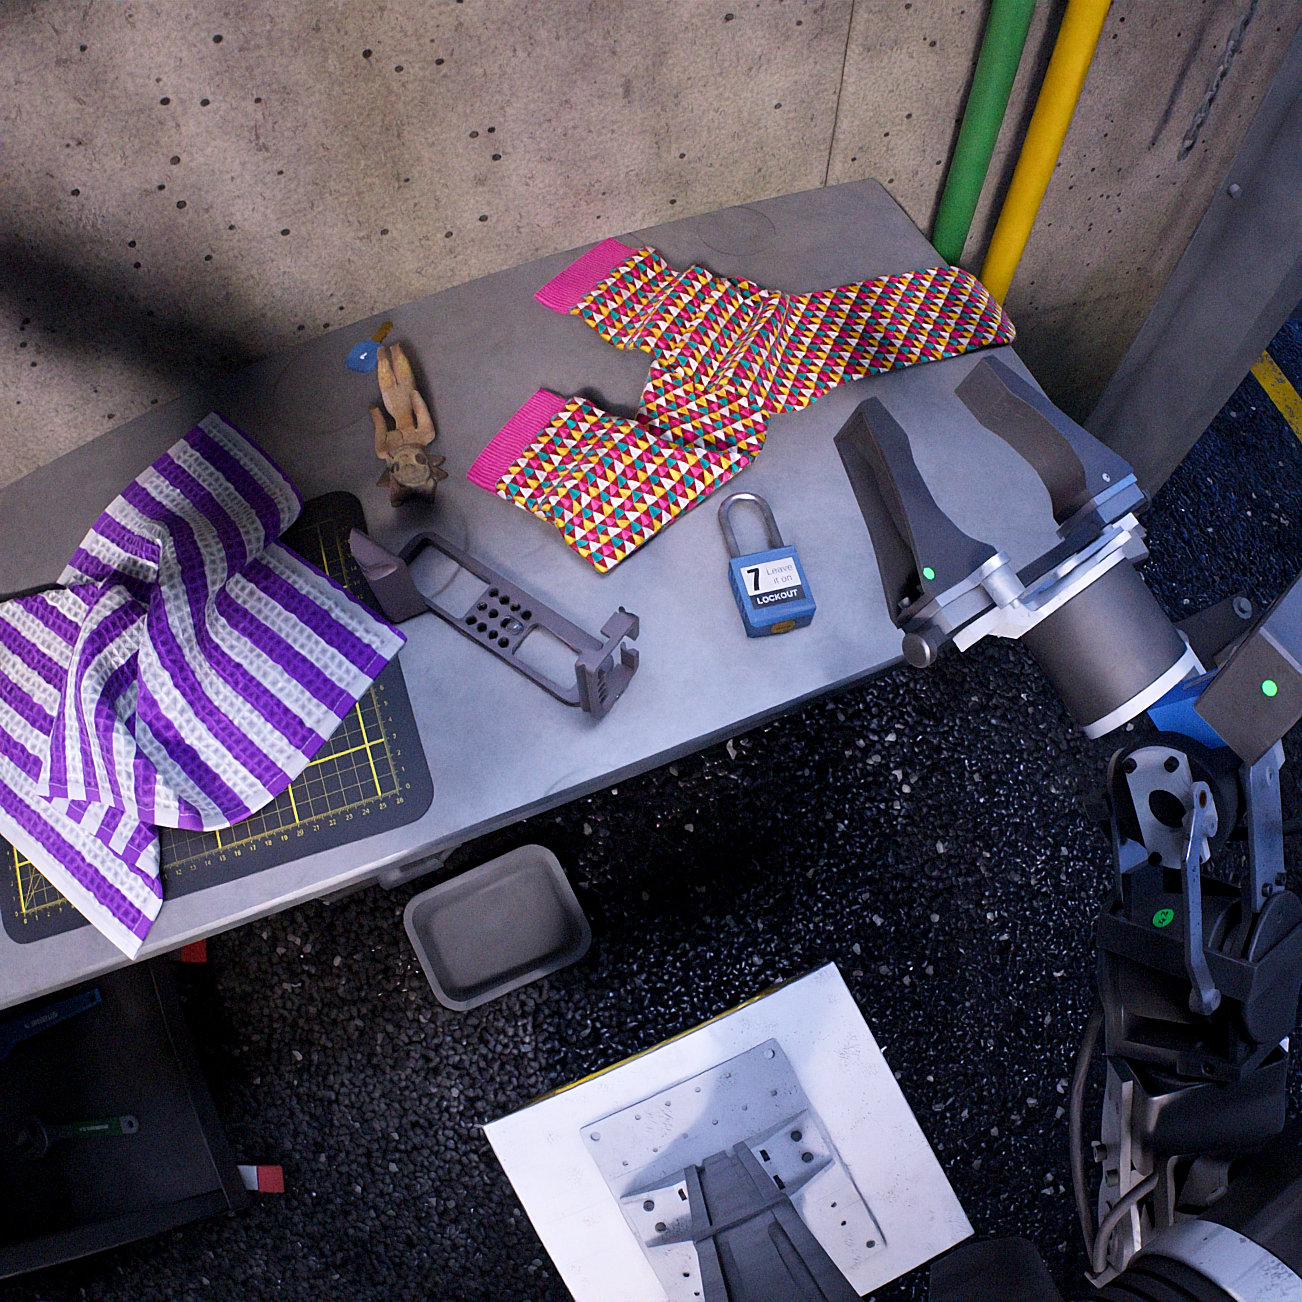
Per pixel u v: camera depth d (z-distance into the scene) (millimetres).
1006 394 382
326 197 514
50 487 581
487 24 442
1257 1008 298
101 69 354
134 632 511
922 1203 777
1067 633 338
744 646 532
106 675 488
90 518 570
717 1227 501
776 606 519
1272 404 1678
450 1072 1262
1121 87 636
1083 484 373
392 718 516
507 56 469
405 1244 1168
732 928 1334
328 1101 1243
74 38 327
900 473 336
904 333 603
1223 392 1086
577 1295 751
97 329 515
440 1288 1145
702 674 526
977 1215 1174
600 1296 750
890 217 656
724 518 546
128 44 349
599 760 510
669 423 574
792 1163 781
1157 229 863
